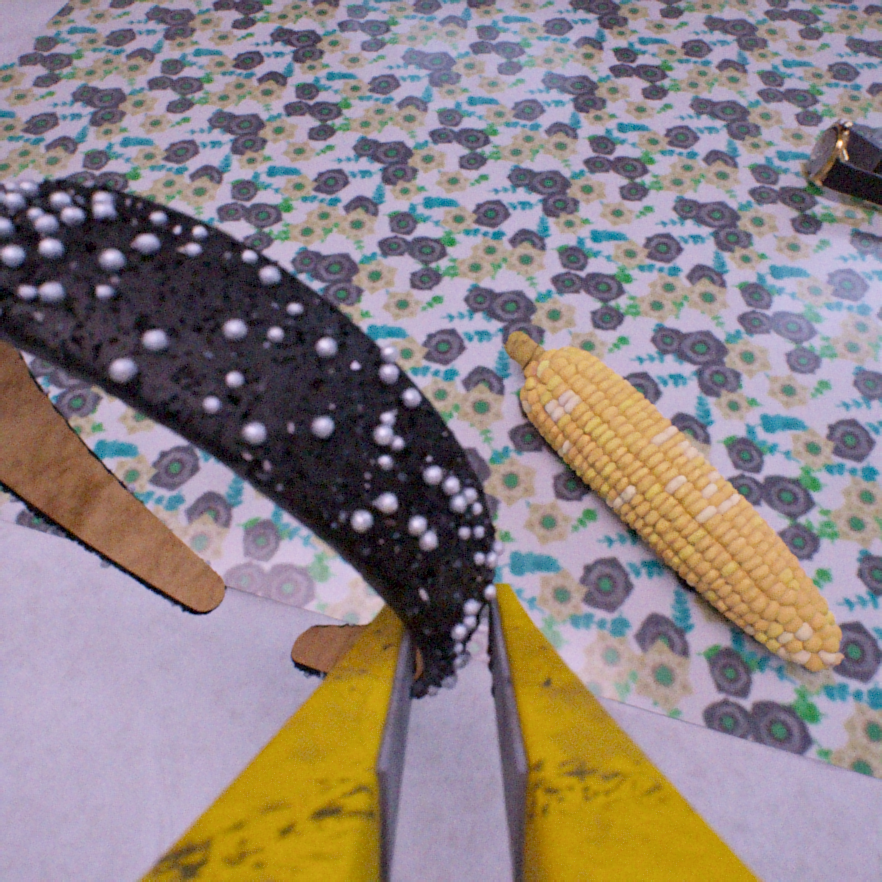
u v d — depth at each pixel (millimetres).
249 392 86
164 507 309
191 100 460
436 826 246
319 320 96
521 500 310
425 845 243
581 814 67
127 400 82
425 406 103
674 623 282
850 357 351
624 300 371
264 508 308
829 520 305
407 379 103
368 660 102
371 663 101
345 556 92
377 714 86
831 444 325
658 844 62
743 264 384
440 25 506
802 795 251
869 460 321
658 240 394
